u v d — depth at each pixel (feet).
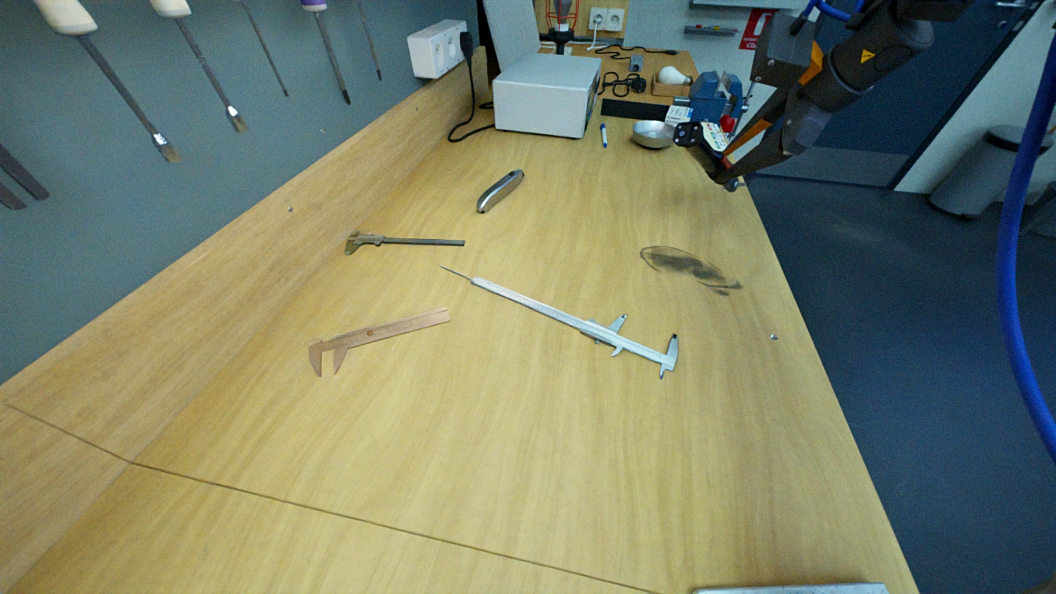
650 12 7.175
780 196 8.267
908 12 1.037
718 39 7.263
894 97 7.374
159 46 1.096
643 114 3.301
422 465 1.158
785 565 0.994
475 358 1.450
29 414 0.909
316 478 1.124
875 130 7.833
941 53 6.782
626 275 1.821
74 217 0.973
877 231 7.358
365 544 1.007
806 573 0.983
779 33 1.254
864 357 5.131
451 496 1.097
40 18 0.865
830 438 1.250
